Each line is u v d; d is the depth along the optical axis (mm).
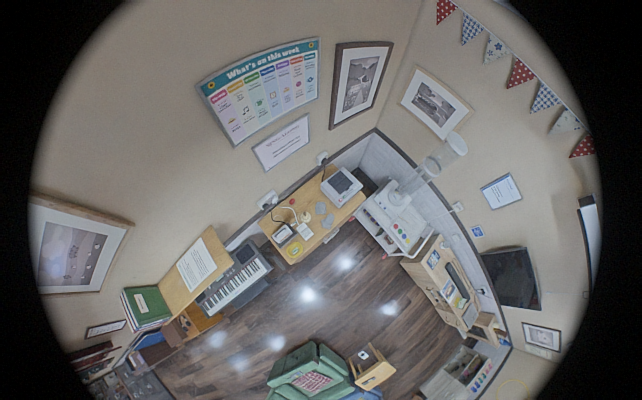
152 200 386
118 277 347
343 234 2126
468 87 426
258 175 838
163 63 132
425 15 250
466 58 301
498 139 456
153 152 286
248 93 393
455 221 1211
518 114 249
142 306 455
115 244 284
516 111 251
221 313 1814
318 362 1190
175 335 960
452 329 1651
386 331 1761
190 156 424
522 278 489
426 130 953
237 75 309
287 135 725
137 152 235
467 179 870
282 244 1142
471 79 373
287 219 1253
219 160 552
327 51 401
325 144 1077
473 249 1110
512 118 296
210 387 1324
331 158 1298
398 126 1168
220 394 1294
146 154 267
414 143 1154
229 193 764
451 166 954
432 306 1818
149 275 578
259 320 1818
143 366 672
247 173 755
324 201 1290
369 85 742
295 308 1879
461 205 1056
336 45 382
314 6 194
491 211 764
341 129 1041
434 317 1761
